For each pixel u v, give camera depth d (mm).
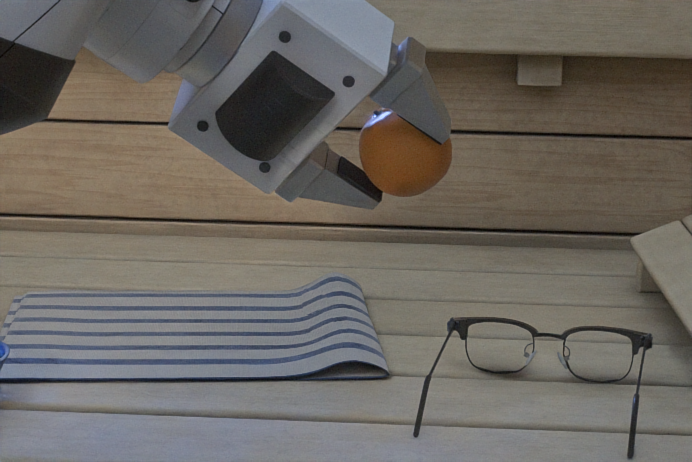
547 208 1531
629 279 1415
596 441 1029
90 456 989
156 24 790
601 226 1531
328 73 819
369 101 1518
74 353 1170
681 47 1445
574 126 1512
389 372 1163
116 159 1546
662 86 1498
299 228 1550
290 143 849
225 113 832
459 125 1518
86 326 1236
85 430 1032
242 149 833
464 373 1161
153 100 1531
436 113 848
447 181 1531
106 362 1152
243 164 861
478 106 1513
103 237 1530
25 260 1442
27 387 1111
